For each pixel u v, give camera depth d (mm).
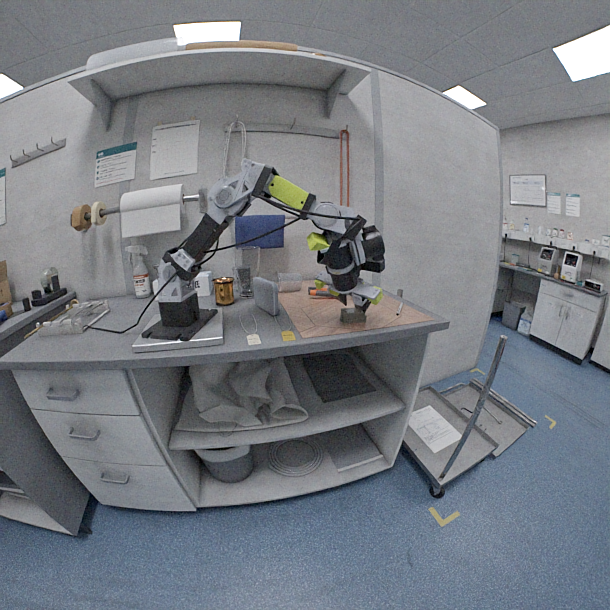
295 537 643
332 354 1067
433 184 1127
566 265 1591
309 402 824
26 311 493
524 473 709
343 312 602
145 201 668
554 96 1029
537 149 1866
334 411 777
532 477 665
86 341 445
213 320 565
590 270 1565
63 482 419
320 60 588
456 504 691
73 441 425
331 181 985
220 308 652
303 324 592
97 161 642
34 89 334
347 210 424
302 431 688
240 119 789
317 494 847
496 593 260
